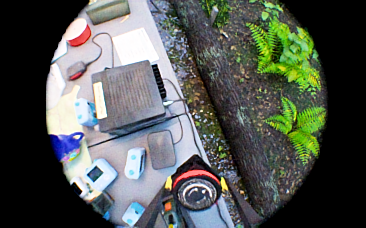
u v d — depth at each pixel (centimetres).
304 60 98.5
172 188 17.4
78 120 36.0
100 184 36.0
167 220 28.7
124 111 33.9
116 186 40.2
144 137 45.7
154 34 57.5
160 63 54.0
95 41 52.6
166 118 42.2
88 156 41.0
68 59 48.7
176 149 46.2
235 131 101.9
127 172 34.7
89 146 42.6
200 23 121.1
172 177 18.8
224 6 167.4
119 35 54.9
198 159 18.7
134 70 37.2
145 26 57.9
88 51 50.9
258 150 96.7
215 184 16.2
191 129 48.8
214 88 111.7
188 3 127.7
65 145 32.1
